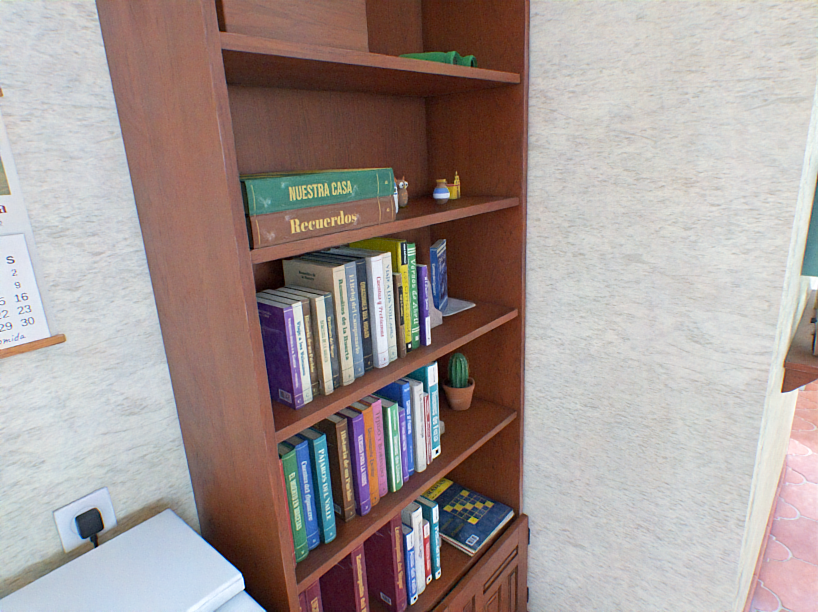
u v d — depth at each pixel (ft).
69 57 2.544
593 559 4.669
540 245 4.243
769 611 5.517
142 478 3.141
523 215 4.174
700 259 3.485
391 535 3.761
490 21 3.945
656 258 3.670
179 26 2.131
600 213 3.853
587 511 4.584
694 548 4.016
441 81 3.535
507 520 4.899
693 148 3.350
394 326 3.427
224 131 2.147
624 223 3.756
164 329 3.035
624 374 4.041
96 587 2.514
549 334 4.394
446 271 4.498
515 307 4.436
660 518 4.141
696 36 3.191
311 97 3.618
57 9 2.479
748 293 3.349
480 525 4.794
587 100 3.713
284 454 2.880
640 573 4.386
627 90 3.523
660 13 3.286
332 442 3.255
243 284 2.322
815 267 4.144
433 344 3.710
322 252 3.408
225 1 2.218
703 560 3.992
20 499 2.667
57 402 2.730
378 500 3.572
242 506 2.925
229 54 2.246
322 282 3.011
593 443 4.374
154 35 2.281
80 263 2.715
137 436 3.080
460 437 4.311
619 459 4.251
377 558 3.957
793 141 3.008
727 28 3.080
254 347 2.416
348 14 2.758
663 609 4.327
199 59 2.095
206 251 2.458
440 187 3.897
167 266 2.790
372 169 2.900
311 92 3.612
